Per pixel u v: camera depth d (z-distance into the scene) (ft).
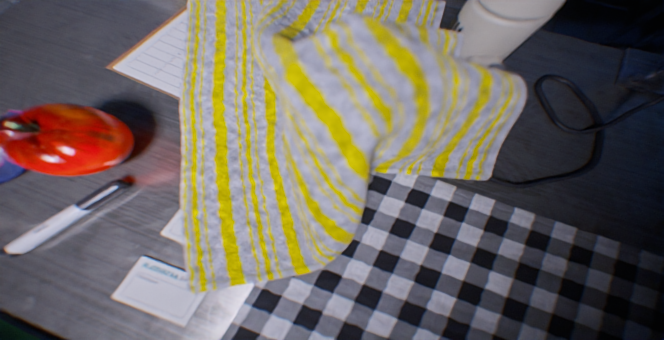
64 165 0.662
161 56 0.981
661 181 0.838
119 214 0.802
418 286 0.733
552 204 0.813
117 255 0.764
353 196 0.560
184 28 1.026
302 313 0.711
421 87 0.461
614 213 0.804
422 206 0.807
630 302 0.721
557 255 0.760
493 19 0.653
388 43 0.462
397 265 0.751
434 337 0.693
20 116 0.660
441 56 0.473
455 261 0.755
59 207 0.809
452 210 0.803
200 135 0.875
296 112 0.515
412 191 0.822
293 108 0.515
